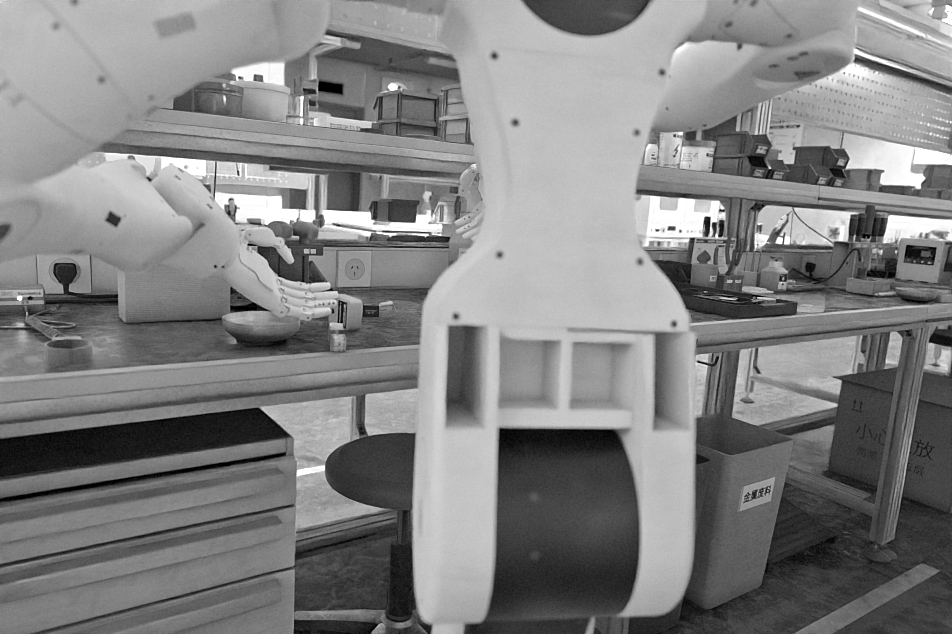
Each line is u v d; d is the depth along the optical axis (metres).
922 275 2.470
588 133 0.510
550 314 0.512
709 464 1.669
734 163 2.200
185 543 0.920
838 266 2.425
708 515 1.782
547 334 0.512
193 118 1.169
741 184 2.046
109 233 0.614
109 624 0.901
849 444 2.830
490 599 0.494
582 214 0.512
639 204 7.356
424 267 1.715
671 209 8.190
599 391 0.571
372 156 1.377
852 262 2.475
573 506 0.499
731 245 2.270
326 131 1.304
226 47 0.464
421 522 0.541
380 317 1.287
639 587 0.509
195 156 1.664
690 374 0.516
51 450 0.917
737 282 2.020
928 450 2.590
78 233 0.562
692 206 7.631
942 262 2.429
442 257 1.740
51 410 0.785
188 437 0.994
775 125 8.530
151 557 0.895
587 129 0.510
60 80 0.404
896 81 3.009
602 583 0.503
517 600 0.499
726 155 2.217
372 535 1.806
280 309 0.904
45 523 0.818
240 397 0.910
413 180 5.308
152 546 0.908
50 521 0.821
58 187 0.504
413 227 4.511
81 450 0.923
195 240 0.805
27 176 0.428
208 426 1.044
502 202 0.513
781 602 1.880
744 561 1.867
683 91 0.721
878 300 2.108
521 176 0.503
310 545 1.705
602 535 0.497
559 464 0.515
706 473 1.670
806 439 3.288
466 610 0.498
